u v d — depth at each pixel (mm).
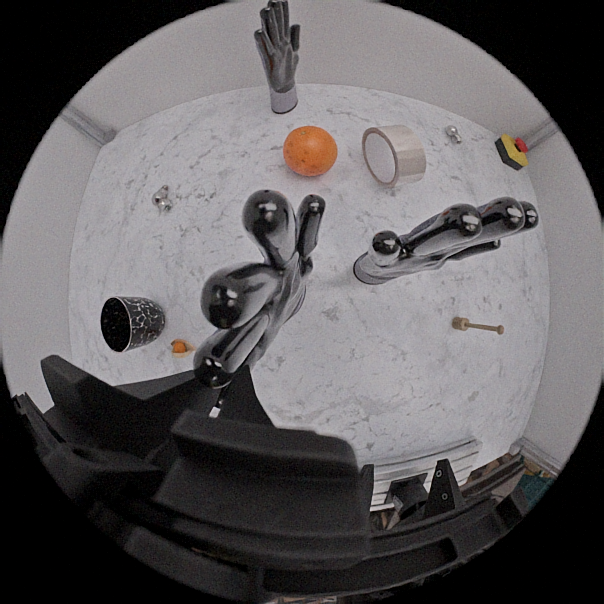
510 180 297
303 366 306
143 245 307
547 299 299
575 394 160
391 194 302
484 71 124
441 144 299
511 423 302
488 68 109
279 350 306
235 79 271
